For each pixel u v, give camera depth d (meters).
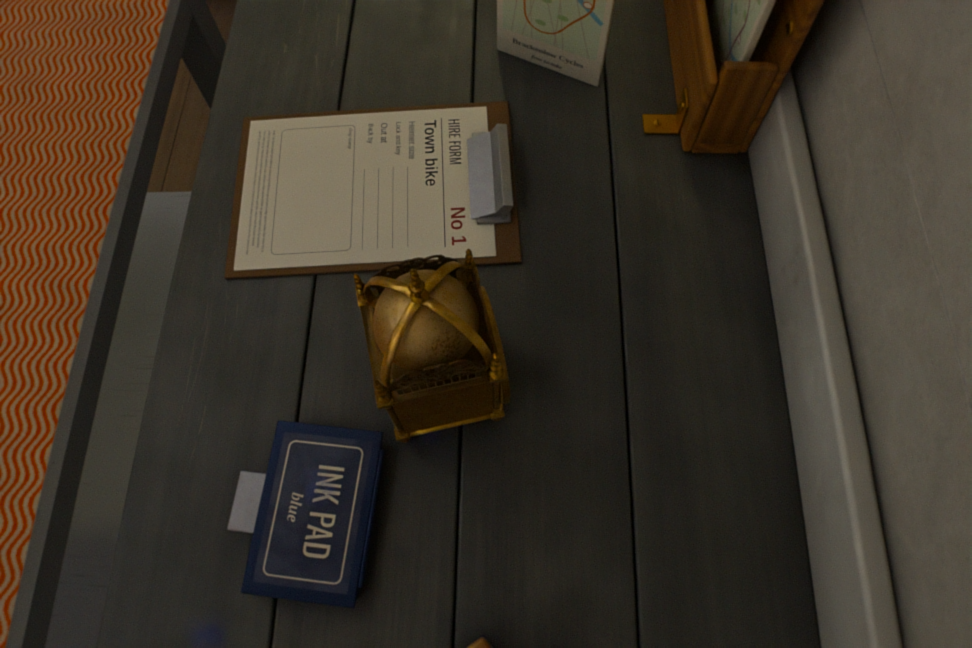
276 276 0.544
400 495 0.475
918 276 0.366
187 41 0.944
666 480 0.473
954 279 0.335
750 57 0.492
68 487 0.638
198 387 0.509
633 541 0.464
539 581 0.450
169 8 0.812
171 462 0.488
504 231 0.550
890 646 0.365
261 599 0.450
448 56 0.628
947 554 0.336
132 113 0.744
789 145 0.496
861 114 0.427
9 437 0.603
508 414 0.495
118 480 1.150
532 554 0.457
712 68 0.505
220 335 0.525
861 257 0.427
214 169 0.587
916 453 0.365
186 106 1.765
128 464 1.160
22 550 0.564
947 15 0.339
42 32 0.798
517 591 0.448
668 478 0.474
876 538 0.387
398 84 0.617
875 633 0.368
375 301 0.425
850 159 0.441
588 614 0.441
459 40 0.636
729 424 0.487
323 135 0.592
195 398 0.506
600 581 0.449
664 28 0.635
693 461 0.478
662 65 0.617
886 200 0.398
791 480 0.470
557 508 0.468
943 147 0.344
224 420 0.499
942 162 0.344
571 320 0.522
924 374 0.360
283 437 0.477
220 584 0.454
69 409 0.625
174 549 0.464
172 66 0.844
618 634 0.436
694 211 0.556
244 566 0.459
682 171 0.572
